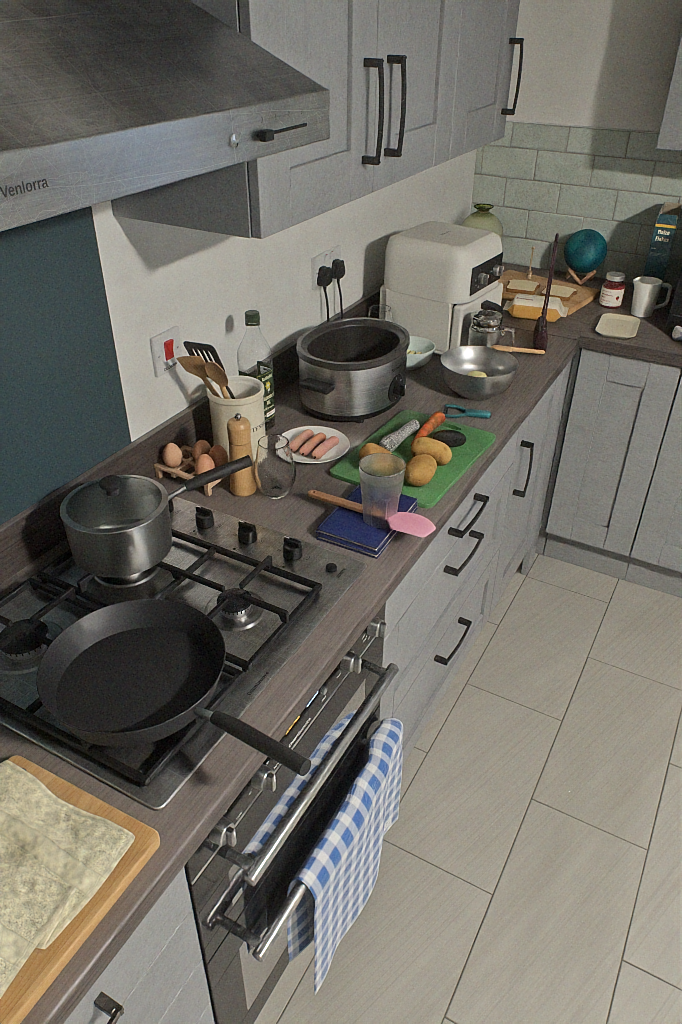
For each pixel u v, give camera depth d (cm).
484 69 187.2
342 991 165.0
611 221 269.9
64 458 142.1
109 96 74.0
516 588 276.0
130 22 83.3
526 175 276.0
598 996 164.4
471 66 177.4
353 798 143.2
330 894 138.7
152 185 77.5
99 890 88.2
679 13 232.2
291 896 128.6
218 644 112.3
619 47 243.9
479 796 204.9
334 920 146.7
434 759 214.6
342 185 141.5
